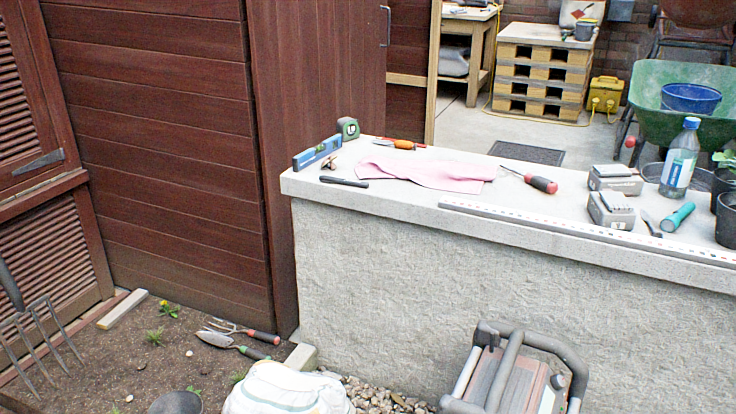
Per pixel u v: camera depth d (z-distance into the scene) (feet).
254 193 6.239
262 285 6.856
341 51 6.996
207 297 7.428
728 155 4.252
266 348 6.834
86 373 6.488
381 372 5.782
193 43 5.687
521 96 14.634
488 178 4.926
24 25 6.151
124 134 6.723
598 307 4.396
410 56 11.469
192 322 7.234
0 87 6.052
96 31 6.183
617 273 4.214
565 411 4.377
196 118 6.117
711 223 4.327
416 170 5.052
